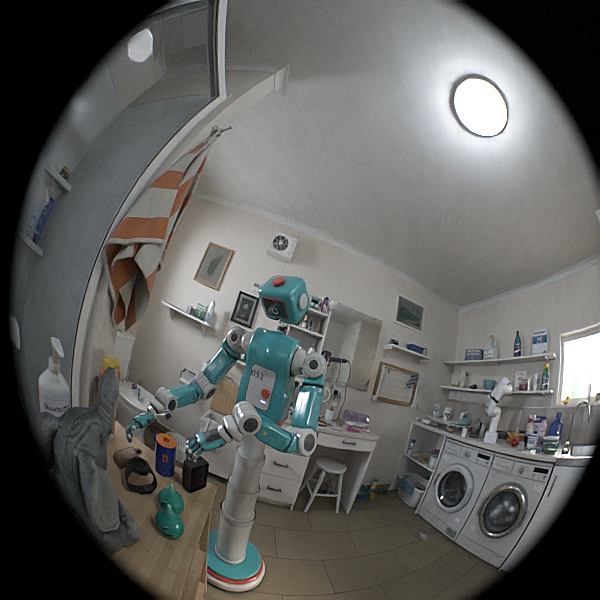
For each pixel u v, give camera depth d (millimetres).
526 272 1126
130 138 363
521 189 615
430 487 1214
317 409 558
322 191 1501
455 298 2206
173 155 404
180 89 472
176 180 399
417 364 2070
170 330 1550
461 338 2225
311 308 1704
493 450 799
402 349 1865
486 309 1882
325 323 1759
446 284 2028
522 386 977
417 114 667
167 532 118
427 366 2099
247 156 1297
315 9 243
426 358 1937
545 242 728
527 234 832
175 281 1643
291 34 395
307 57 529
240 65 559
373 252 2061
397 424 1881
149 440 1070
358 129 904
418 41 280
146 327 1479
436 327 2234
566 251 567
